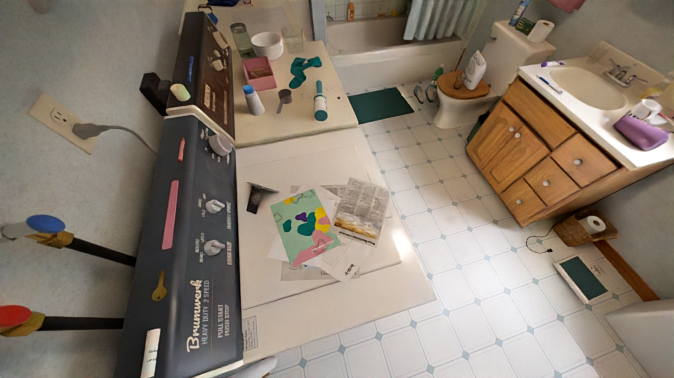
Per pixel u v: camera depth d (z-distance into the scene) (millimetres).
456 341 1291
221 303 488
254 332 520
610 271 1522
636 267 1433
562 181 1250
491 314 1368
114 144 563
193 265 458
